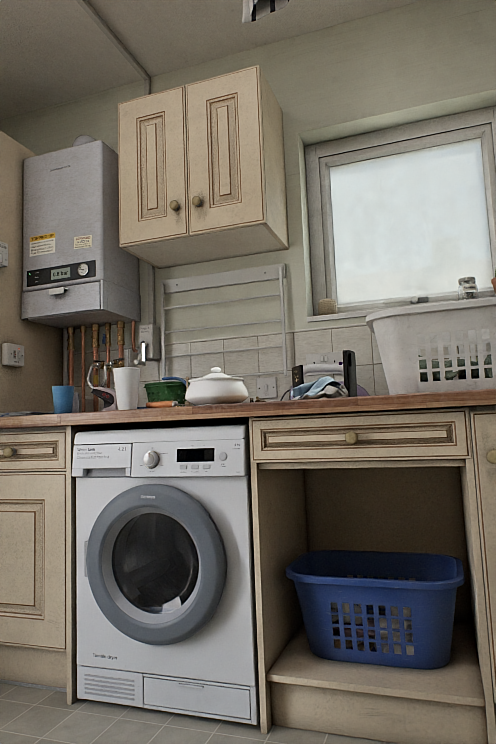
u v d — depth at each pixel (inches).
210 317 91.22
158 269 95.42
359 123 86.98
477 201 83.94
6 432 74.92
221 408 62.83
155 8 83.74
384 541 78.20
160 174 82.66
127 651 65.42
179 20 86.35
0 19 84.74
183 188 80.70
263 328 87.89
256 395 87.24
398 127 87.95
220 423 88.86
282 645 66.44
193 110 81.37
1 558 73.12
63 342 98.39
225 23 87.36
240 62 93.78
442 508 76.03
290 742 57.22
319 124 87.91
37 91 102.57
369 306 87.20
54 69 96.66
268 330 87.57
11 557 72.60
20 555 72.14
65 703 67.55
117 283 89.07
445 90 81.71
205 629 62.41
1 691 71.46
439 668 59.95
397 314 61.25
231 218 77.62
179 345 92.68
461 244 84.14
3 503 74.18
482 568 54.00
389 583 59.58
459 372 60.35
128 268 92.69
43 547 71.17
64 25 86.48
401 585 59.15
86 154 88.27
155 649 64.24
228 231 78.85
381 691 56.06
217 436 63.68
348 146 90.45
